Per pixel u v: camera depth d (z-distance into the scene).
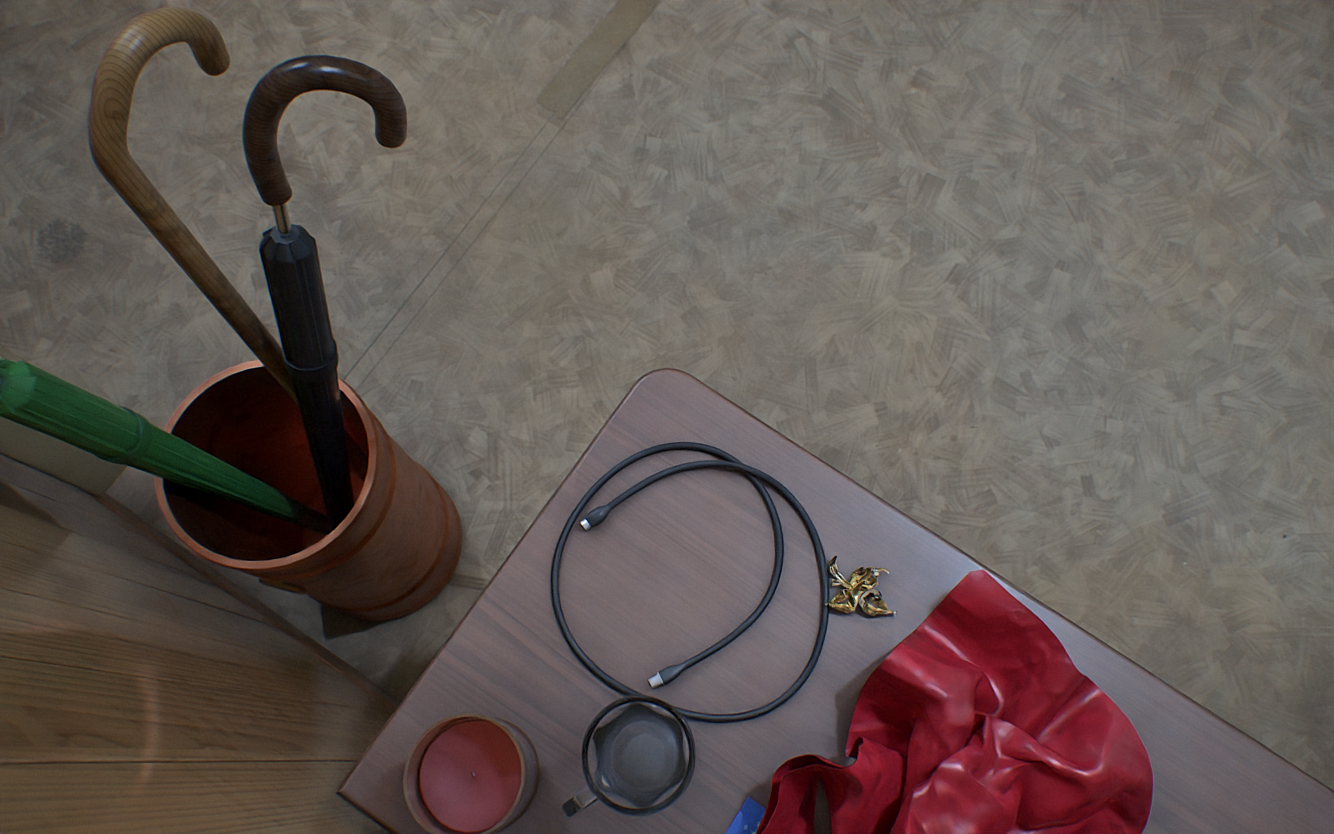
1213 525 1.657
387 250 1.769
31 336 1.738
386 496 1.267
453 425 1.700
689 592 0.838
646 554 0.845
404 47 1.853
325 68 0.881
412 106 1.828
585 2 1.872
